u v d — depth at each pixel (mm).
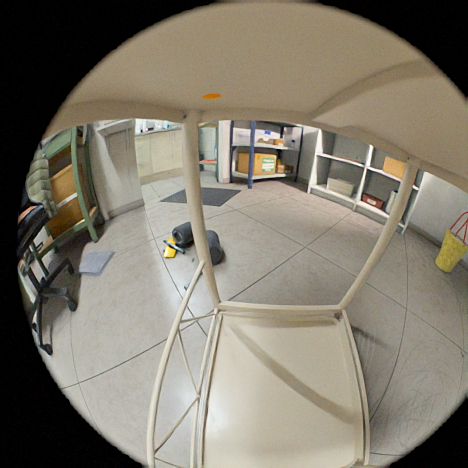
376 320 425
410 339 332
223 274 572
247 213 1042
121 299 389
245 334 369
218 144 1476
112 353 223
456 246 509
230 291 511
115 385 147
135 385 184
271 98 108
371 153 1051
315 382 265
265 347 344
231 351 325
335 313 420
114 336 271
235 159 1656
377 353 323
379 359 305
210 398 216
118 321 318
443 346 239
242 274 582
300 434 150
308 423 174
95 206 703
